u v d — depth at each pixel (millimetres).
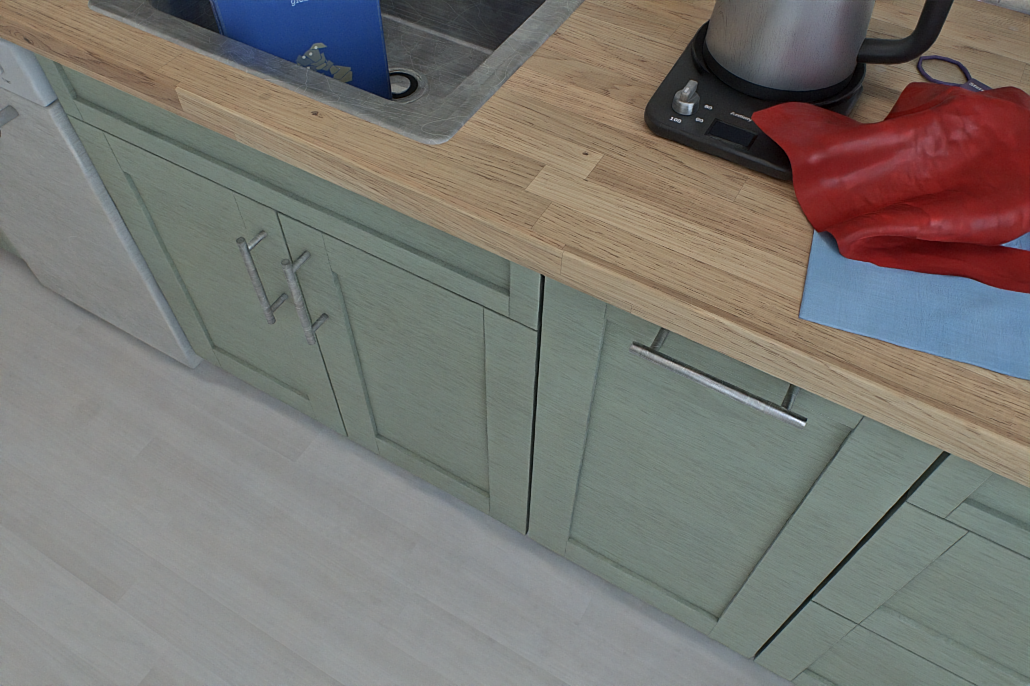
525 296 837
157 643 1369
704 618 1196
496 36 1137
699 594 1163
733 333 652
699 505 978
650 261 688
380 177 750
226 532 1491
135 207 1193
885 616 925
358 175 766
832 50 751
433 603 1417
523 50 866
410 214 768
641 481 1011
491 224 714
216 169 984
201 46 863
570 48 876
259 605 1411
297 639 1376
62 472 1561
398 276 942
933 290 670
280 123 793
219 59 853
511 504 1266
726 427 833
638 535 1127
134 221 1233
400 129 784
